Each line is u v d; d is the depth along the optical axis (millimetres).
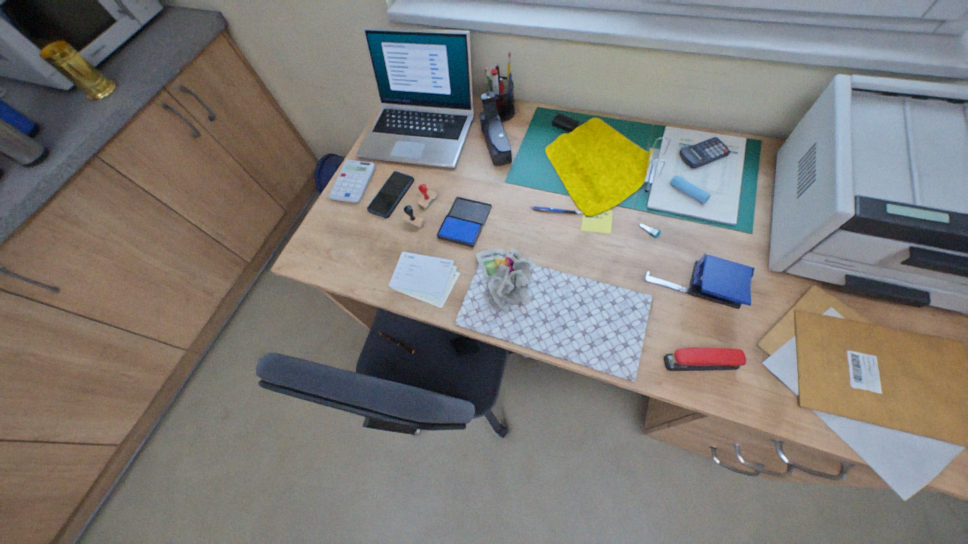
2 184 1059
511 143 1142
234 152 1582
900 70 809
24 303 1113
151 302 1434
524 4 1041
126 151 1241
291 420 1588
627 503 1323
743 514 1272
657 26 934
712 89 994
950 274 696
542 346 848
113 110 1159
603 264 927
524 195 1049
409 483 1429
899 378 737
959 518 1208
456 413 761
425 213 1061
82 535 1482
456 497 1391
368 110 1540
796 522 1248
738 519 1268
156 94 1277
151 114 1278
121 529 1475
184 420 1641
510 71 1156
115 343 1359
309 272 1016
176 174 1398
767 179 982
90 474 1399
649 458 1376
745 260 889
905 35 823
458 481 1413
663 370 800
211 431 1606
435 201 1076
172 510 1484
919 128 758
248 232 1744
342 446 1517
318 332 1756
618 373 803
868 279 775
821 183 743
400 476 1444
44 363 1192
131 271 1345
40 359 1180
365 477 1456
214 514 1460
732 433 906
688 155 1005
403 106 1242
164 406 1659
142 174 1299
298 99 1637
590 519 1314
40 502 1281
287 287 1887
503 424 1428
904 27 819
